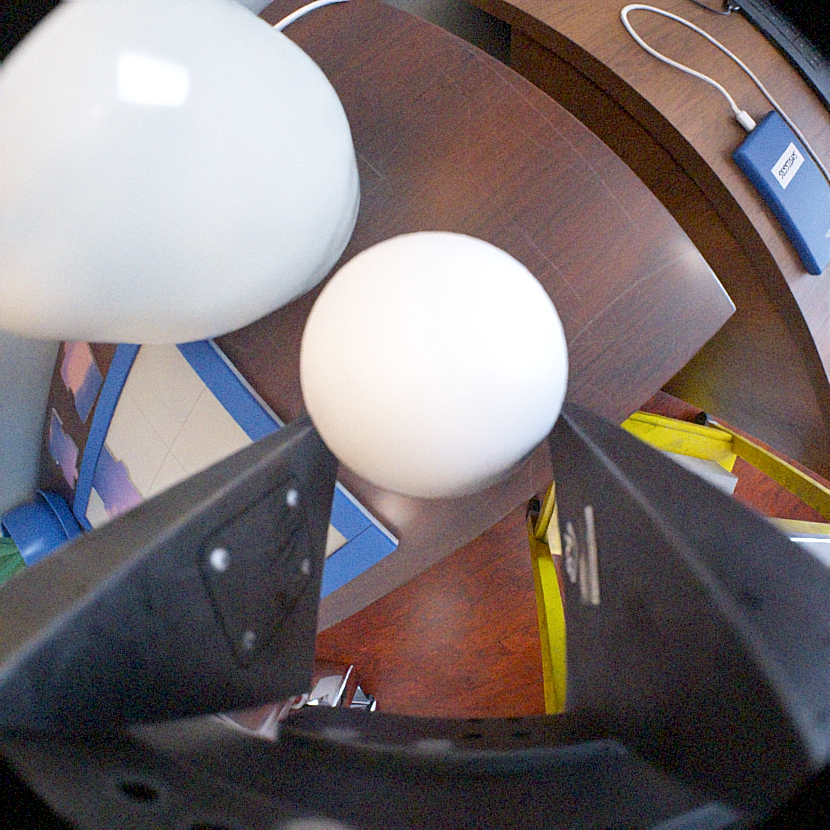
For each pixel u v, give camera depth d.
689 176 0.194
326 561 0.196
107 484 0.234
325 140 0.086
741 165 0.141
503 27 0.292
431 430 0.057
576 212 0.135
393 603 1.209
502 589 1.108
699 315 0.133
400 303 0.055
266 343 0.178
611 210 0.131
